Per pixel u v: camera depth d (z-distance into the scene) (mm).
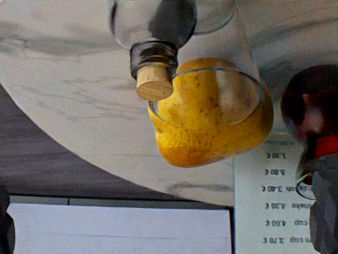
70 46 361
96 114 431
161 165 497
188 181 522
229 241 2231
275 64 356
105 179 2313
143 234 2288
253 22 324
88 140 468
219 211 2310
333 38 327
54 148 2109
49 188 2443
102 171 2248
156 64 215
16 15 339
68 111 430
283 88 379
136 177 523
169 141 351
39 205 2404
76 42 357
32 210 2394
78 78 391
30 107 430
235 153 346
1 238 118
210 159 350
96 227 2325
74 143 475
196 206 2409
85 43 357
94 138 464
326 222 102
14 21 344
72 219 2355
